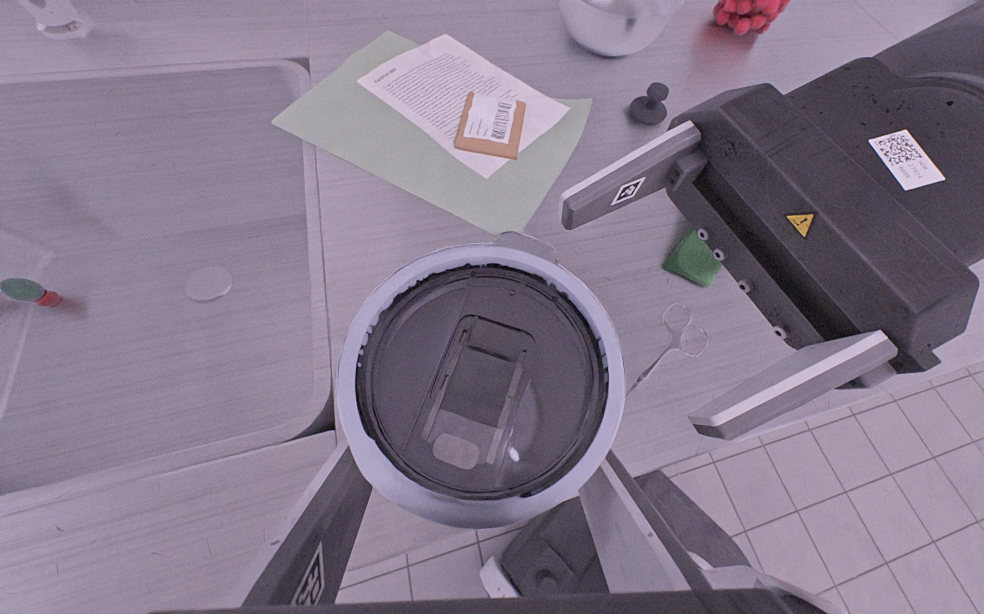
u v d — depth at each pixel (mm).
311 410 253
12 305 490
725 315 317
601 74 448
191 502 224
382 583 920
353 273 301
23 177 438
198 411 473
